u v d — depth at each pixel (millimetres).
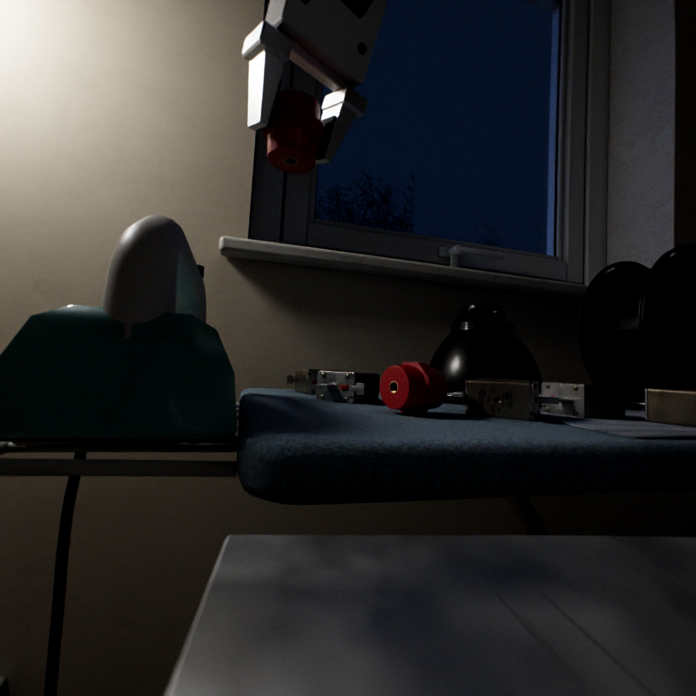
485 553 134
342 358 611
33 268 509
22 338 175
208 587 106
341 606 99
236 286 575
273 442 161
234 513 558
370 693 73
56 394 177
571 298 718
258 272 584
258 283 583
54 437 179
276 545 131
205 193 570
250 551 126
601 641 92
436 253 841
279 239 748
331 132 260
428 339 651
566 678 80
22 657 486
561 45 982
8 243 503
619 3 976
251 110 241
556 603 106
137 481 528
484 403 295
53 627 233
